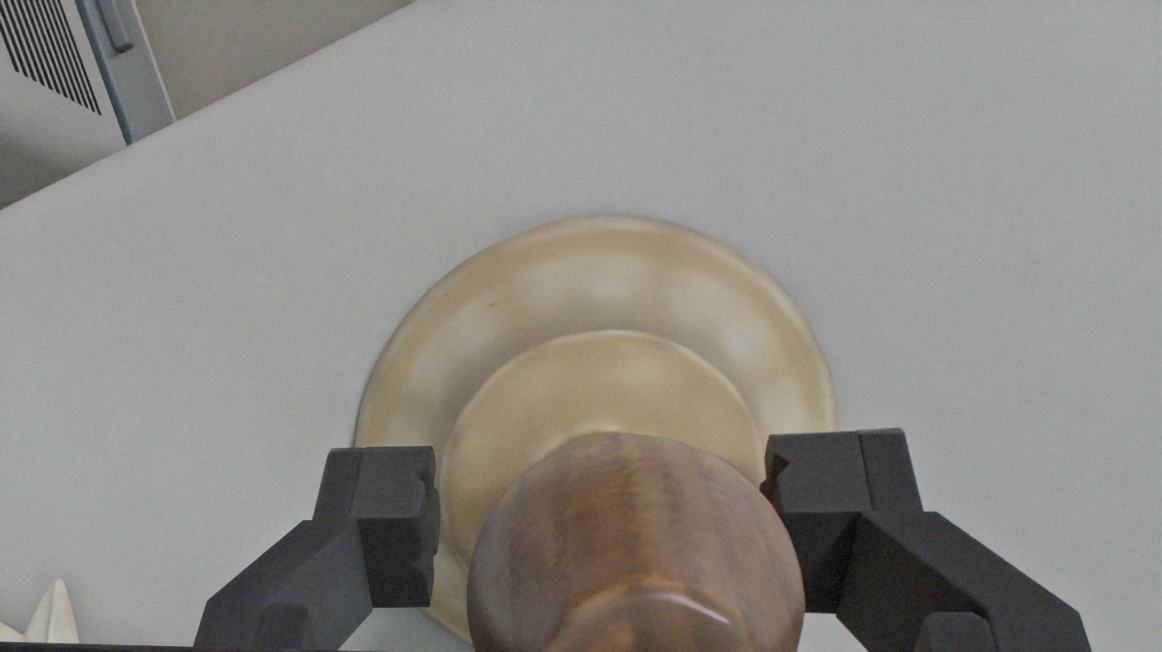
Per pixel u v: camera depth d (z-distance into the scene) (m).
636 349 0.162
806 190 0.197
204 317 0.234
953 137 0.189
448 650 0.234
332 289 0.225
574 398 0.162
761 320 0.194
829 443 0.145
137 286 0.236
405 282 0.220
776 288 0.198
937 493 0.202
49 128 0.719
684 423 0.159
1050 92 0.184
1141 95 0.181
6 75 0.668
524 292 0.199
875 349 0.200
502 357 0.179
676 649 0.070
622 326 0.169
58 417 0.248
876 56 0.190
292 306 0.228
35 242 0.241
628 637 0.071
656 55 0.199
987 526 0.201
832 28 0.191
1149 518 0.193
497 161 0.211
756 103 0.197
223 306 0.232
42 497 0.254
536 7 0.203
